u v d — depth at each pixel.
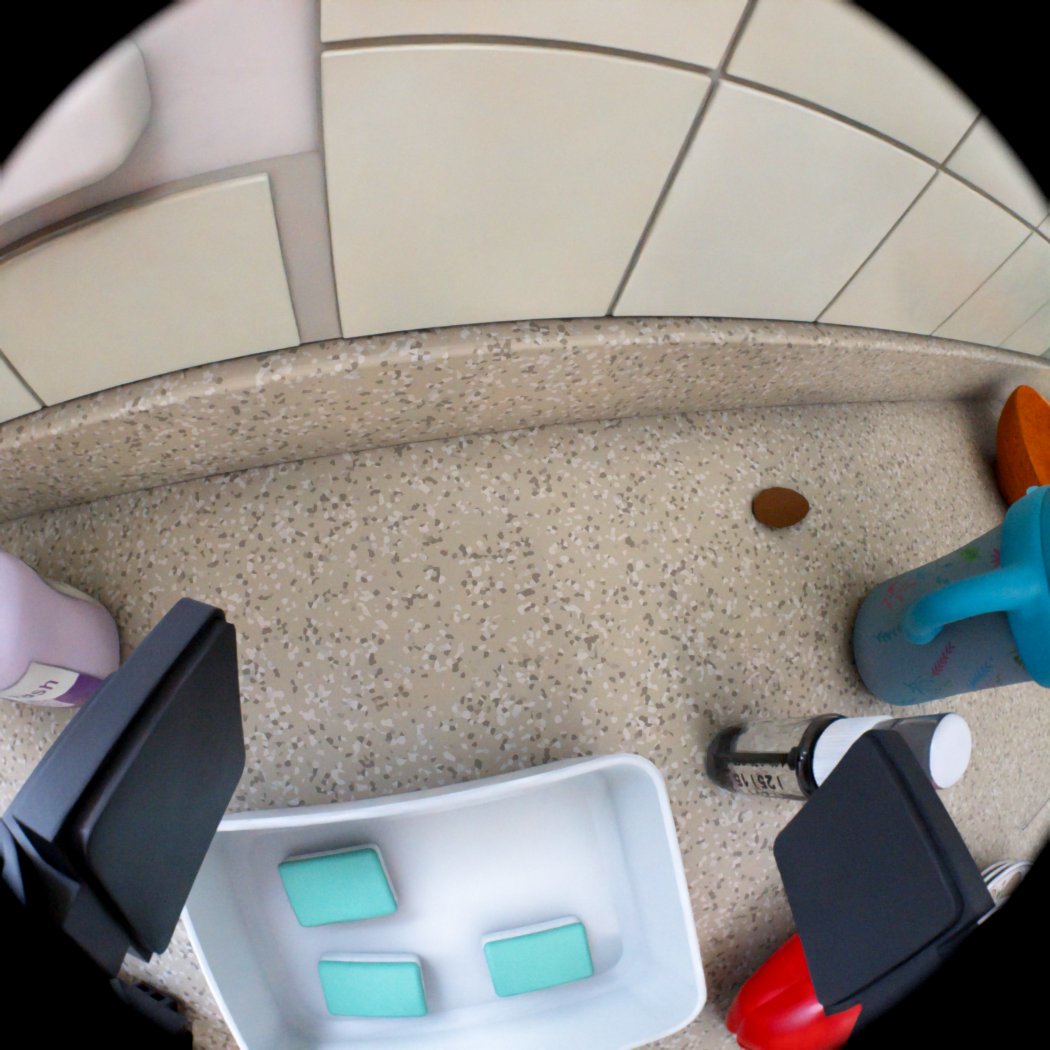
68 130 0.050
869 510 0.256
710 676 0.211
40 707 0.158
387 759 0.182
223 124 0.087
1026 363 0.269
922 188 0.127
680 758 0.198
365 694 0.189
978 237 0.149
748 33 0.079
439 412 0.207
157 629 0.053
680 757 0.198
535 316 0.178
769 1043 0.111
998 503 0.286
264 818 0.126
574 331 0.185
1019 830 0.200
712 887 0.179
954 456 0.289
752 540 0.236
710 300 0.185
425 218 0.128
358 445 0.215
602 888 0.172
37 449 0.146
